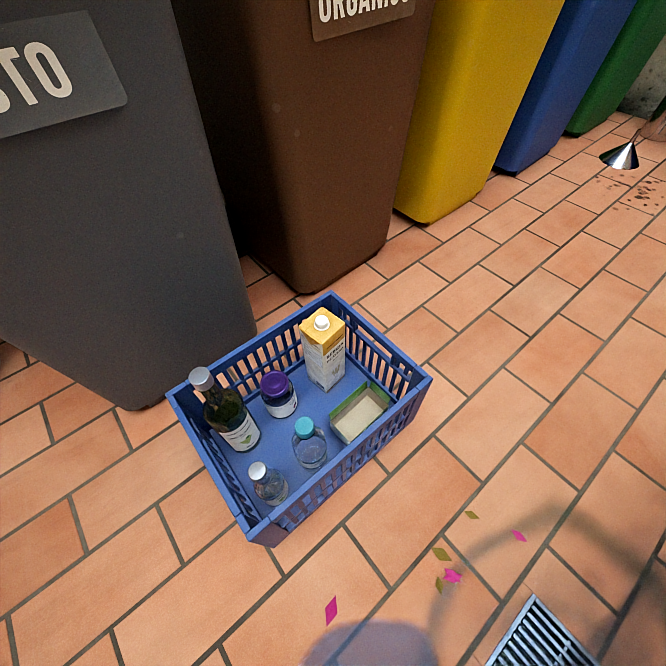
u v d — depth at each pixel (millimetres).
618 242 1135
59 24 322
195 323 710
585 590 590
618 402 795
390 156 829
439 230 1199
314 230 817
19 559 640
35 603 600
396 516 666
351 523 661
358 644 555
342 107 640
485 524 654
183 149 467
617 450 730
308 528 658
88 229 458
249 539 463
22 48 317
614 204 1264
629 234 1158
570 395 809
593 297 993
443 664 540
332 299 741
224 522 668
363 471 718
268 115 573
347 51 572
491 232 1184
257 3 451
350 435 746
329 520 665
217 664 547
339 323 655
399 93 714
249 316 819
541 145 1353
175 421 798
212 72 625
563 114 1299
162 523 671
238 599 596
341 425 761
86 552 645
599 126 1648
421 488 695
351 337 786
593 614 571
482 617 572
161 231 526
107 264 507
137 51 370
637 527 644
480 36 742
